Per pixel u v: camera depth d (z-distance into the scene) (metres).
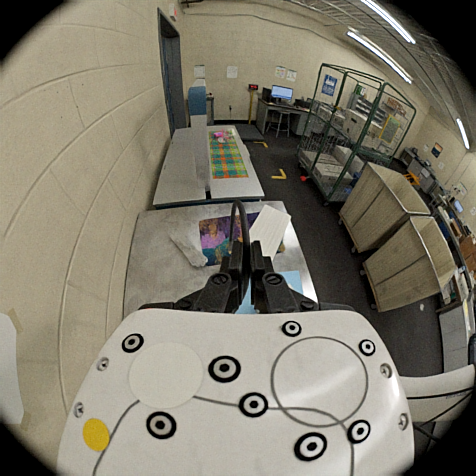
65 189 0.277
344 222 1.643
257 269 0.086
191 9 0.816
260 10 0.888
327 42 1.298
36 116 0.110
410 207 1.154
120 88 0.422
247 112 3.119
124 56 0.334
